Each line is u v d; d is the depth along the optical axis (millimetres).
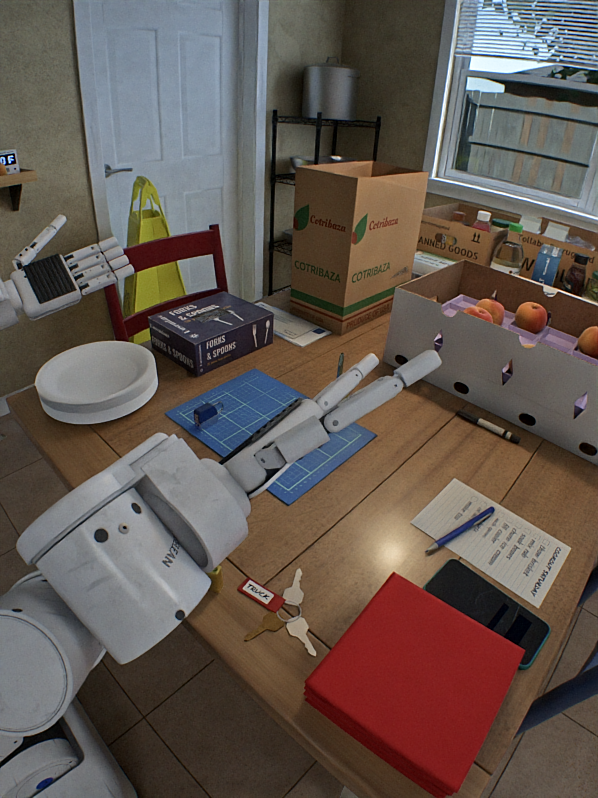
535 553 578
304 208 981
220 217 2585
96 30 1604
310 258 1031
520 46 1839
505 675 403
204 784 904
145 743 967
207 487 279
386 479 694
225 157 2402
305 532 601
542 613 505
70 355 842
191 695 1077
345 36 2400
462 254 1455
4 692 213
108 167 1948
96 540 233
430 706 380
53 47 1437
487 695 387
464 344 828
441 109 2235
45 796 582
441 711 376
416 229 1115
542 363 735
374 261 1035
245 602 511
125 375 815
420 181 1031
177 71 1957
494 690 391
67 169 1718
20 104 1461
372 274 1055
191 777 914
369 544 589
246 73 2169
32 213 1696
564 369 711
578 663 1156
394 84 2354
